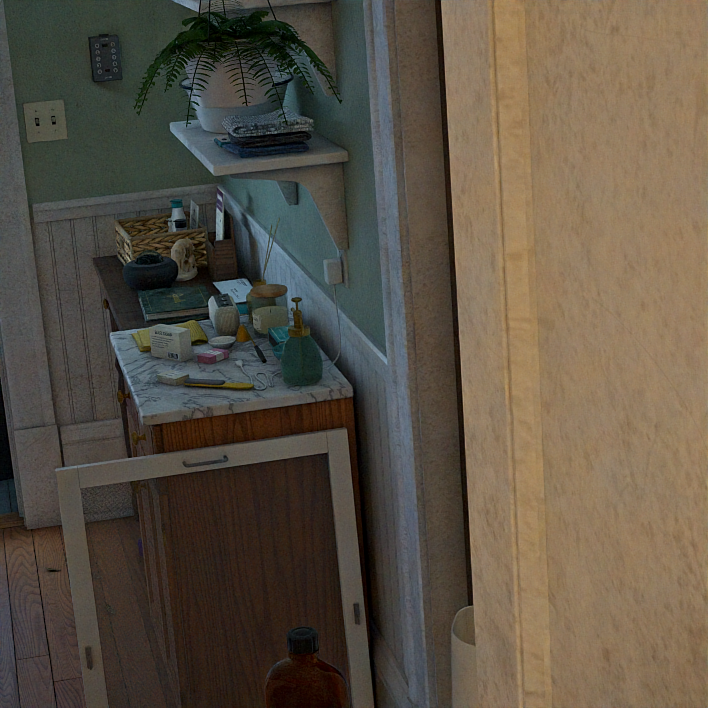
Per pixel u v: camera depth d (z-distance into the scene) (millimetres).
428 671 3013
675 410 482
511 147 584
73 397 4926
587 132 522
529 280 592
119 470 3195
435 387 2864
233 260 4395
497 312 615
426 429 2880
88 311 4870
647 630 527
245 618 3311
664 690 519
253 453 3249
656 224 477
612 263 515
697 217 449
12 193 4716
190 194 4837
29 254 4764
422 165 2756
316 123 3413
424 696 3044
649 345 495
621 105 491
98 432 4953
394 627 3311
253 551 3293
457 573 2966
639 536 523
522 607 637
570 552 592
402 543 3043
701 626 483
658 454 499
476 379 654
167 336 3518
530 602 633
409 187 2761
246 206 4468
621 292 511
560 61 537
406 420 2912
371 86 2813
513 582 641
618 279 512
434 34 2703
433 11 2693
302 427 3281
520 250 592
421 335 2833
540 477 612
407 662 3130
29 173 4727
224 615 3347
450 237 2778
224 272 4398
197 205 4620
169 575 3263
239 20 2722
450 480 2916
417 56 2706
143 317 4096
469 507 690
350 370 3403
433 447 2892
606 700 575
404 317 2828
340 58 3116
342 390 3265
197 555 3269
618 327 518
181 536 3282
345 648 3429
